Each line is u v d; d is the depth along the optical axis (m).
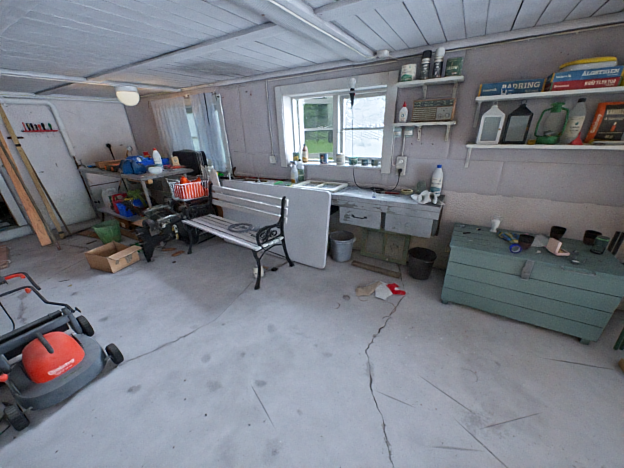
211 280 2.411
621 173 1.628
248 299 2.126
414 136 2.176
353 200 2.263
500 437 1.147
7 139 3.311
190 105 3.477
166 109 3.772
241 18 1.314
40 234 3.263
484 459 1.074
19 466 1.100
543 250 1.667
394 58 2.019
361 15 1.327
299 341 1.694
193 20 1.322
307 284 2.303
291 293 2.185
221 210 3.216
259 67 2.404
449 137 2.046
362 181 2.573
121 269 2.655
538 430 1.168
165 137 4.047
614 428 1.166
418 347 1.620
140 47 1.718
